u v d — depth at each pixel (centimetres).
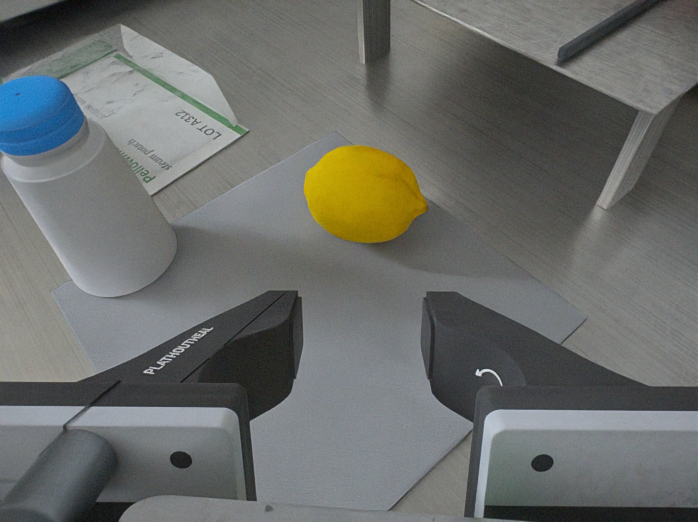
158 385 7.4
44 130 21.1
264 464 22.3
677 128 35.4
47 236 25.2
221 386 7.4
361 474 21.9
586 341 25.7
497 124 36.6
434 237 29.8
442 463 22.4
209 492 7.0
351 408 23.7
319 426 23.2
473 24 30.7
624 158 28.0
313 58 43.1
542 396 7.2
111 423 6.6
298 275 28.6
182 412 6.8
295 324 12.8
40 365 26.3
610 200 30.3
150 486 6.9
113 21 48.8
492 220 31.0
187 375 9.5
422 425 23.0
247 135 37.2
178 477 6.9
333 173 26.3
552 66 27.8
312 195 27.2
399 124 37.1
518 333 11.3
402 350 25.4
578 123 36.2
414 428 23.0
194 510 5.2
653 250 29.0
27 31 48.4
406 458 22.2
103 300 28.1
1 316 28.4
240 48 44.6
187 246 30.3
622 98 25.7
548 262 28.8
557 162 33.8
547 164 33.8
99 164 23.3
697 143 34.3
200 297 27.9
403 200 26.3
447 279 27.9
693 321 26.1
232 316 12.2
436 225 30.3
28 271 30.3
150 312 27.5
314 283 28.2
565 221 30.7
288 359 12.5
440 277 28.0
